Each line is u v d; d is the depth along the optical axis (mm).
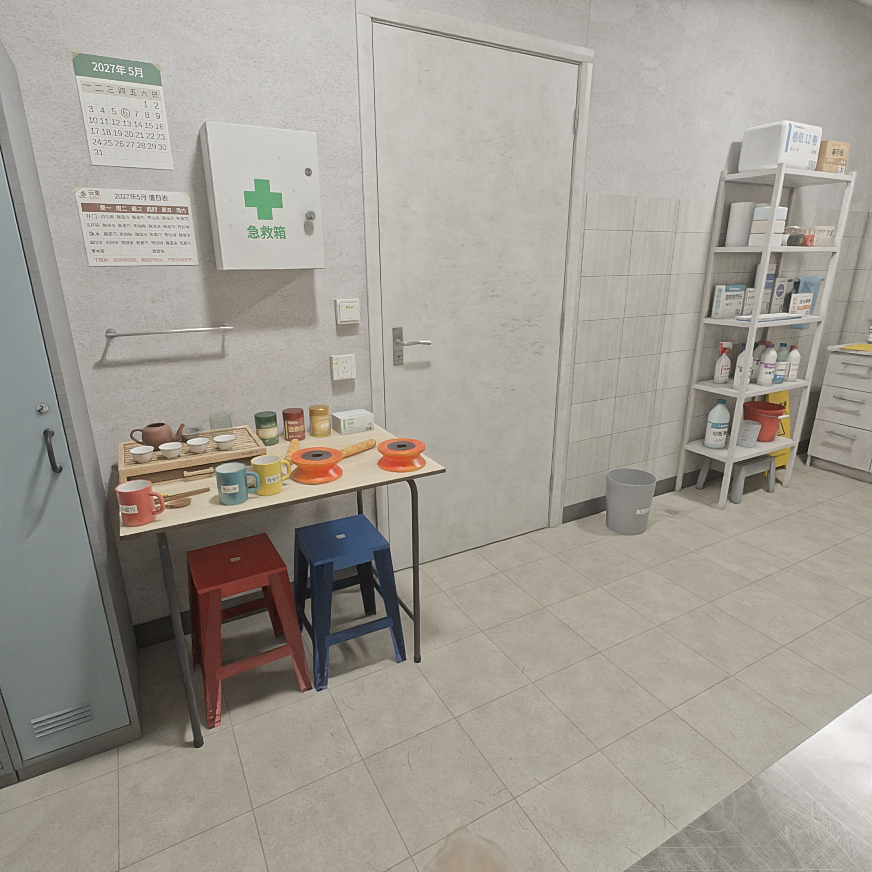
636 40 2293
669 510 3034
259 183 1634
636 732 1619
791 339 3449
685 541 2703
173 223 1667
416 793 1437
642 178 2511
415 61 1886
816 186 3151
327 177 1848
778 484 3374
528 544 2680
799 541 2699
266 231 1679
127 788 1454
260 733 1620
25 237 1160
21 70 1414
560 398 2623
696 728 1632
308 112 1766
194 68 1589
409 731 1625
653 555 2577
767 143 2575
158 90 1561
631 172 2471
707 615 2145
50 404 1263
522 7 2015
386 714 1686
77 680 1461
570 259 2424
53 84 1451
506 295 2329
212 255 1744
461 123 2025
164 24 1529
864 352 3247
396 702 1731
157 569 1931
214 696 1622
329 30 1731
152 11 1509
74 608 1409
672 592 2293
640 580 2379
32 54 1416
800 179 2720
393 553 2411
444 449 2391
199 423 1865
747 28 2571
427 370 2242
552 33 2101
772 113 2810
